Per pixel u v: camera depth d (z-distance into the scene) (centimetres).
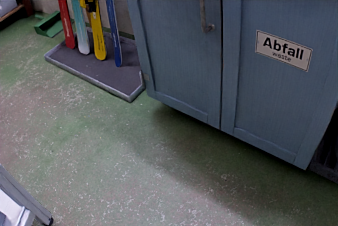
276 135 72.2
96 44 131.9
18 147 102.9
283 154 74.2
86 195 85.4
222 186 82.4
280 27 50.6
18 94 127.5
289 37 50.7
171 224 75.9
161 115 105.6
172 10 66.4
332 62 46.5
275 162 85.2
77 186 88.0
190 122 101.5
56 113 113.7
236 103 74.1
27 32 178.4
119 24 150.7
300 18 46.1
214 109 81.5
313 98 56.2
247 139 80.7
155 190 84.3
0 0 175.3
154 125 102.6
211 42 64.9
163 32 74.1
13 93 128.9
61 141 102.5
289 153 72.2
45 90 126.0
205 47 68.3
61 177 91.1
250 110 72.8
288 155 73.0
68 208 82.5
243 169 85.4
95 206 82.3
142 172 89.4
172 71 83.4
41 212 74.2
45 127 108.8
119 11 142.8
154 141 97.5
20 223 64.9
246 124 77.6
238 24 56.3
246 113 74.6
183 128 100.0
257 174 83.3
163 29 73.3
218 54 66.1
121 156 94.7
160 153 93.8
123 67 127.6
